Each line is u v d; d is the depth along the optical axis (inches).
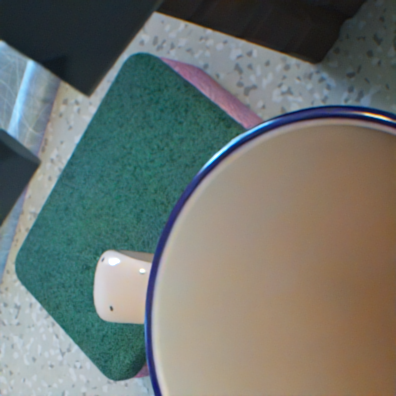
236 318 9.10
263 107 12.39
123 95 12.17
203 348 8.75
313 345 9.96
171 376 8.38
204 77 12.48
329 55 11.73
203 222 8.22
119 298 9.22
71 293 13.06
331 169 8.49
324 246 9.71
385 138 7.46
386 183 9.12
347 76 11.62
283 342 9.62
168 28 13.13
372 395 10.25
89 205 12.70
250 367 9.20
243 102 12.56
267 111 12.36
